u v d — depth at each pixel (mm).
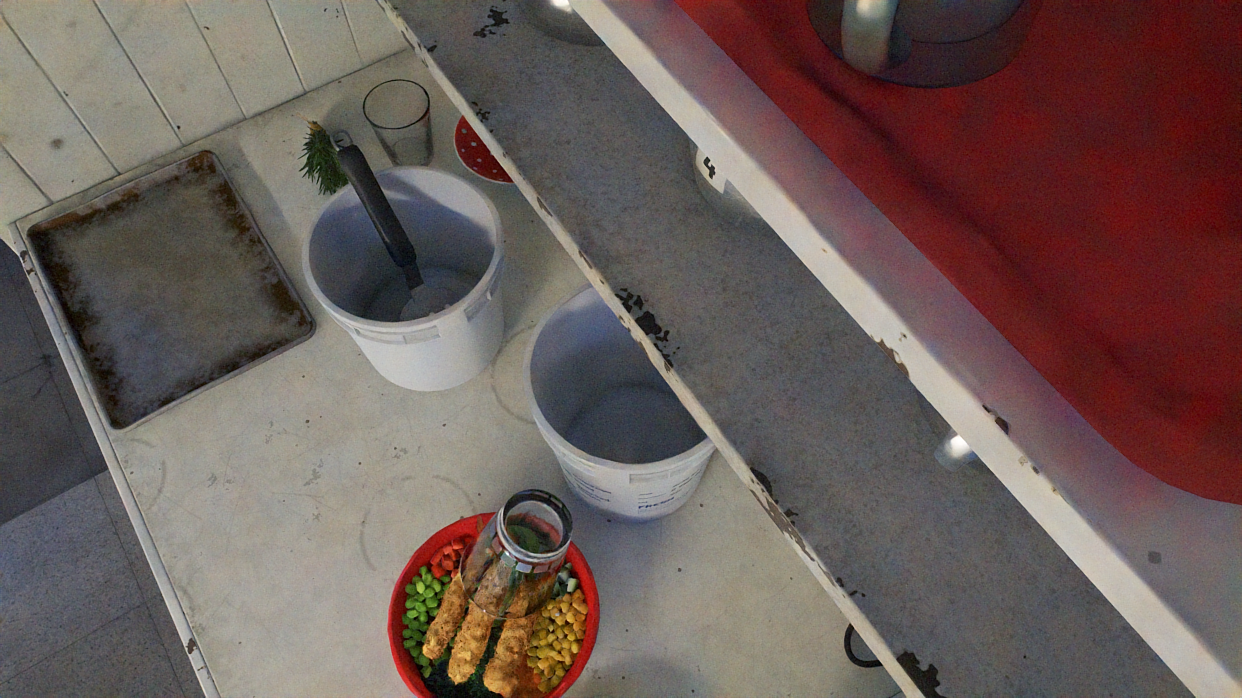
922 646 426
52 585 1762
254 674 895
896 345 286
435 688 848
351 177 944
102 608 1742
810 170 304
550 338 873
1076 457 256
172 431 1017
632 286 519
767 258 529
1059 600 436
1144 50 327
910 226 269
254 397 1037
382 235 959
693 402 489
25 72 1027
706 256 529
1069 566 444
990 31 331
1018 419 262
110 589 1759
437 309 1028
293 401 1035
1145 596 242
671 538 962
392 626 857
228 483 988
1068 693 416
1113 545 245
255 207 1164
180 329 1077
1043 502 260
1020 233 289
